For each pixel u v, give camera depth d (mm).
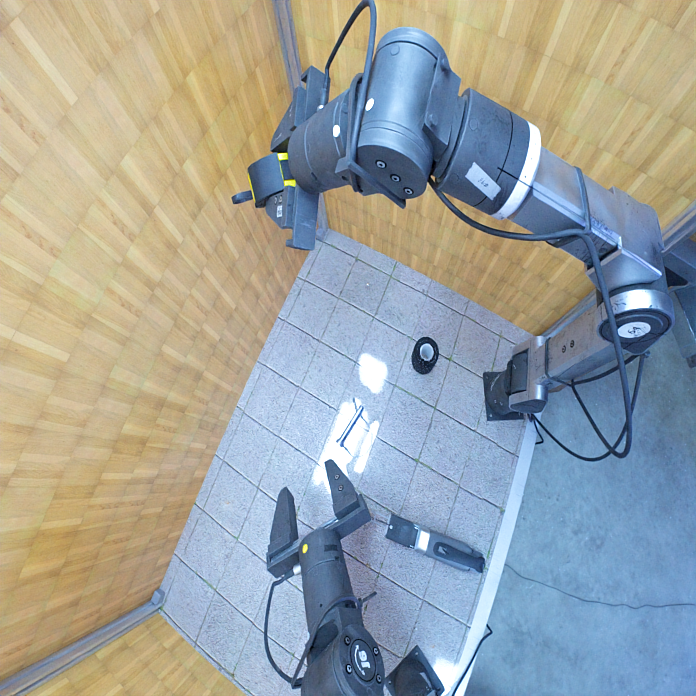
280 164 318
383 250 700
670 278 724
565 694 1016
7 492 222
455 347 643
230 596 527
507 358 632
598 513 1201
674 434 1269
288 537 351
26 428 228
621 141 278
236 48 314
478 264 568
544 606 1117
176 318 384
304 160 239
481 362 632
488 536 540
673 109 230
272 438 607
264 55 359
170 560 545
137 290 310
